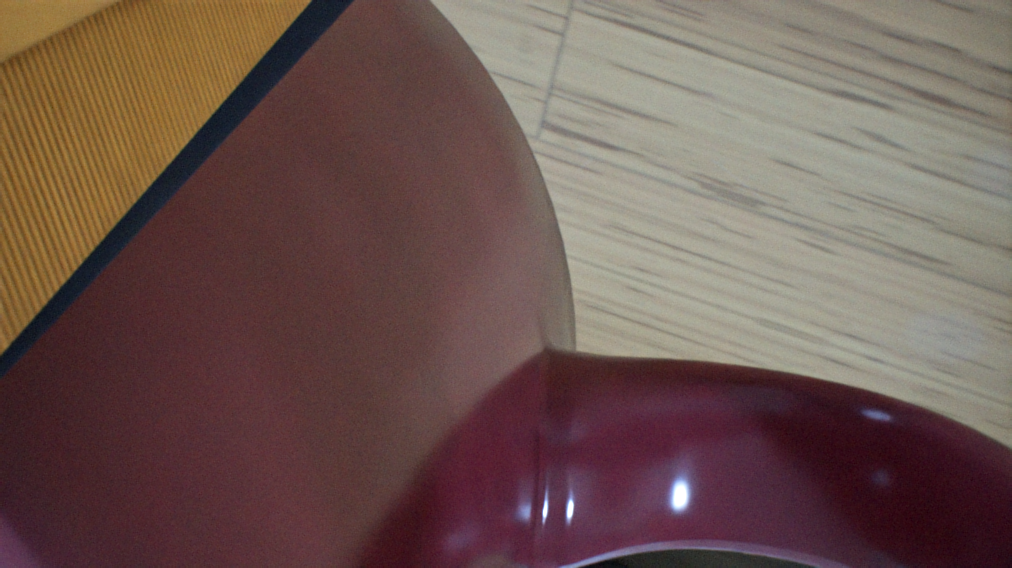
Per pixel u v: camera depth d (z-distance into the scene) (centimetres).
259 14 6.9
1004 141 22.2
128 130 5.9
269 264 10.0
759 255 24.9
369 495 9.7
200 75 6.4
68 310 8.1
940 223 23.5
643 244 25.4
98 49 5.8
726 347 26.5
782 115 22.9
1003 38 21.1
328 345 10.0
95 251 6.0
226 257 9.6
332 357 10.0
